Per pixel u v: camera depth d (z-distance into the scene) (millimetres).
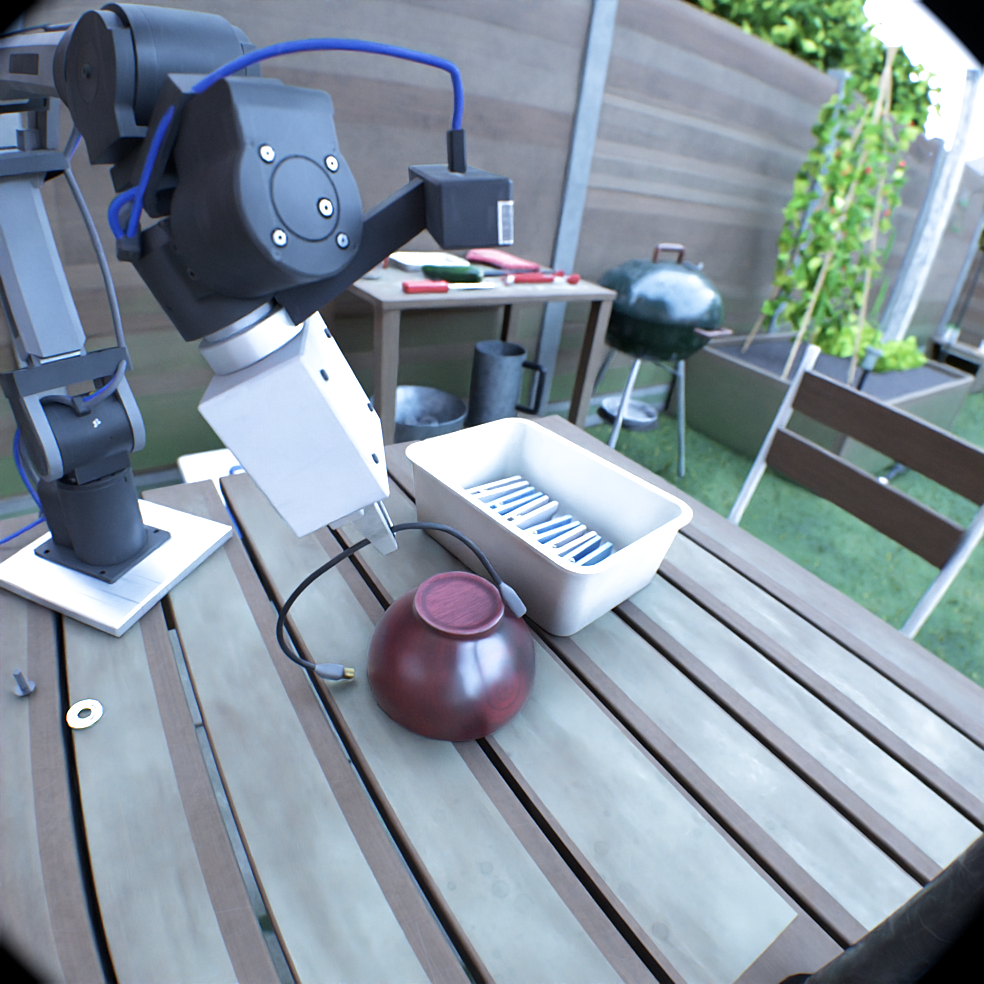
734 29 2053
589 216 2140
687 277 1851
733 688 473
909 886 327
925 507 878
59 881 282
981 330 4779
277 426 268
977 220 4424
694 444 2727
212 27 222
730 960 291
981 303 4725
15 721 364
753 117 2347
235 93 180
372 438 325
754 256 2829
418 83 1564
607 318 1704
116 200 215
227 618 479
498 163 1829
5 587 465
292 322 278
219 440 1772
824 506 2337
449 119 1667
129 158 230
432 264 1517
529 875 328
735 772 402
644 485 575
